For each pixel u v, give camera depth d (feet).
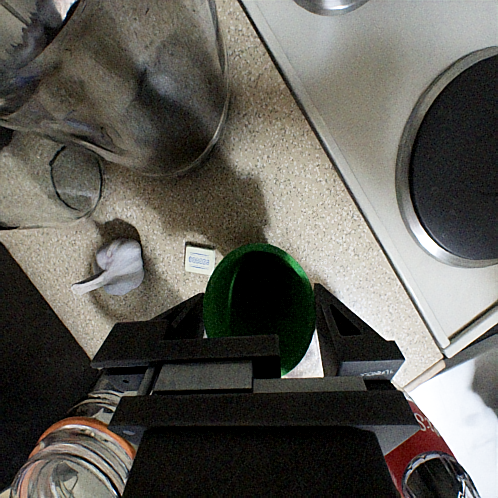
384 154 0.652
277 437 0.169
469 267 0.659
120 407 0.194
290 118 0.655
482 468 0.972
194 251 0.712
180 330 0.301
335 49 0.625
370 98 0.634
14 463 0.538
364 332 0.297
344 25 0.615
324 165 0.665
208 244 0.731
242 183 0.694
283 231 0.703
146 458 0.171
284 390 0.207
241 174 0.690
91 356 0.833
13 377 0.623
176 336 0.287
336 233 0.689
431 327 0.694
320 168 0.667
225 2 0.627
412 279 0.676
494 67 0.565
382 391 0.173
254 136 0.671
